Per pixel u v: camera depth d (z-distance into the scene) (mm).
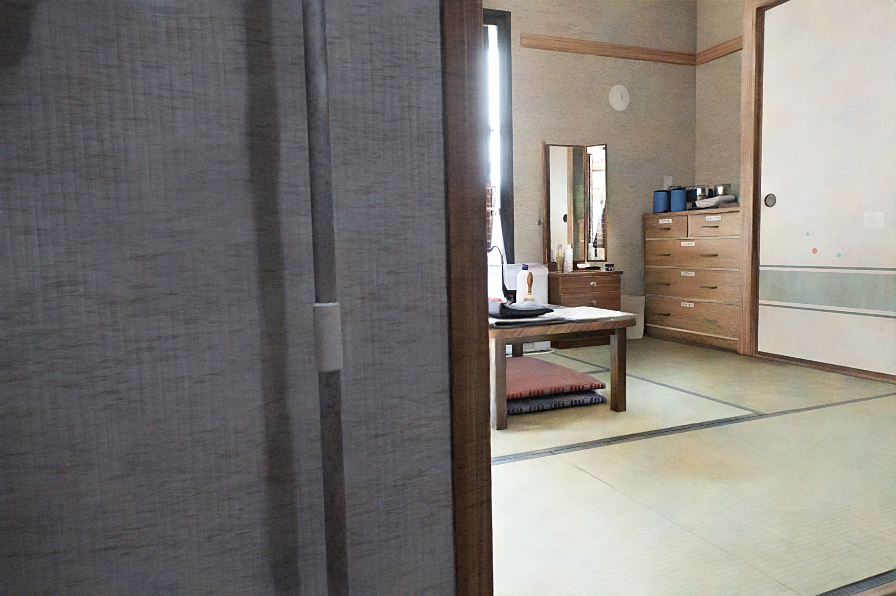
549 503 1495
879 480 1583
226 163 551
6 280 495
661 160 4117
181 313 546
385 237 611
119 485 537
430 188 625
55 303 509
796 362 3061
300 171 575
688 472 1670
